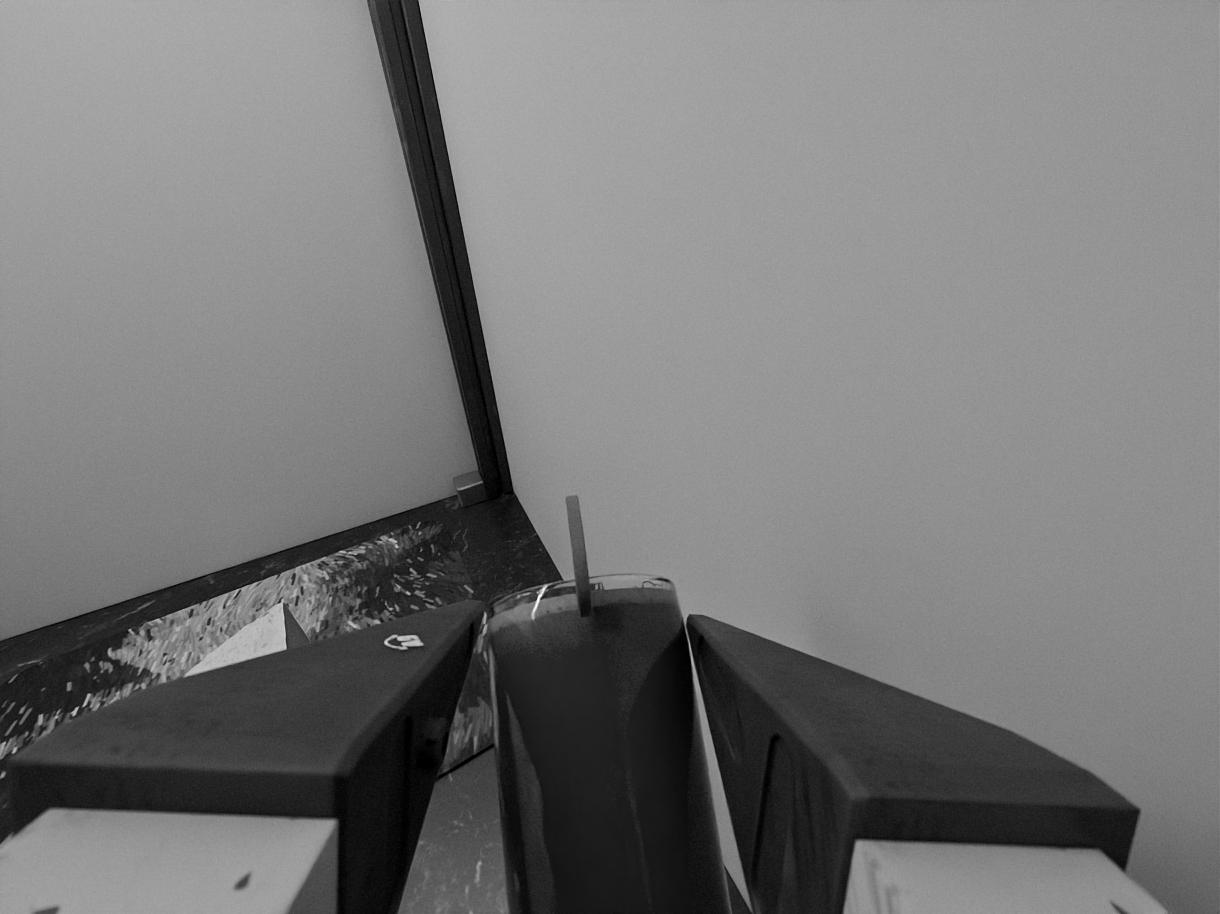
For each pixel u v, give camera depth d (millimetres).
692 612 194
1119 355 59
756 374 119
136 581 421
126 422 365
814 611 125
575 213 187
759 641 82
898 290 81
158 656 369
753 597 149
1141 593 63
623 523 238
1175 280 53
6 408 330
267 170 335
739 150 104
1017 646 80
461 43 255
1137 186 54
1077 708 74
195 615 402
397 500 503
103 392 350
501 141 242
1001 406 72
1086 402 63
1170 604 61
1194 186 50
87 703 338
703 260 125
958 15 64
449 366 461
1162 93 50
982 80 63
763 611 146
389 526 493
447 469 513
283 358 393
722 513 152
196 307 352
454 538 472
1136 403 59
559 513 359
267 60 310
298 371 403
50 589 393
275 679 52
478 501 517
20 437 340
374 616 391
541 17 167
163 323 348
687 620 98
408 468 491
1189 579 59
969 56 64
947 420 80
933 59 67
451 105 309
